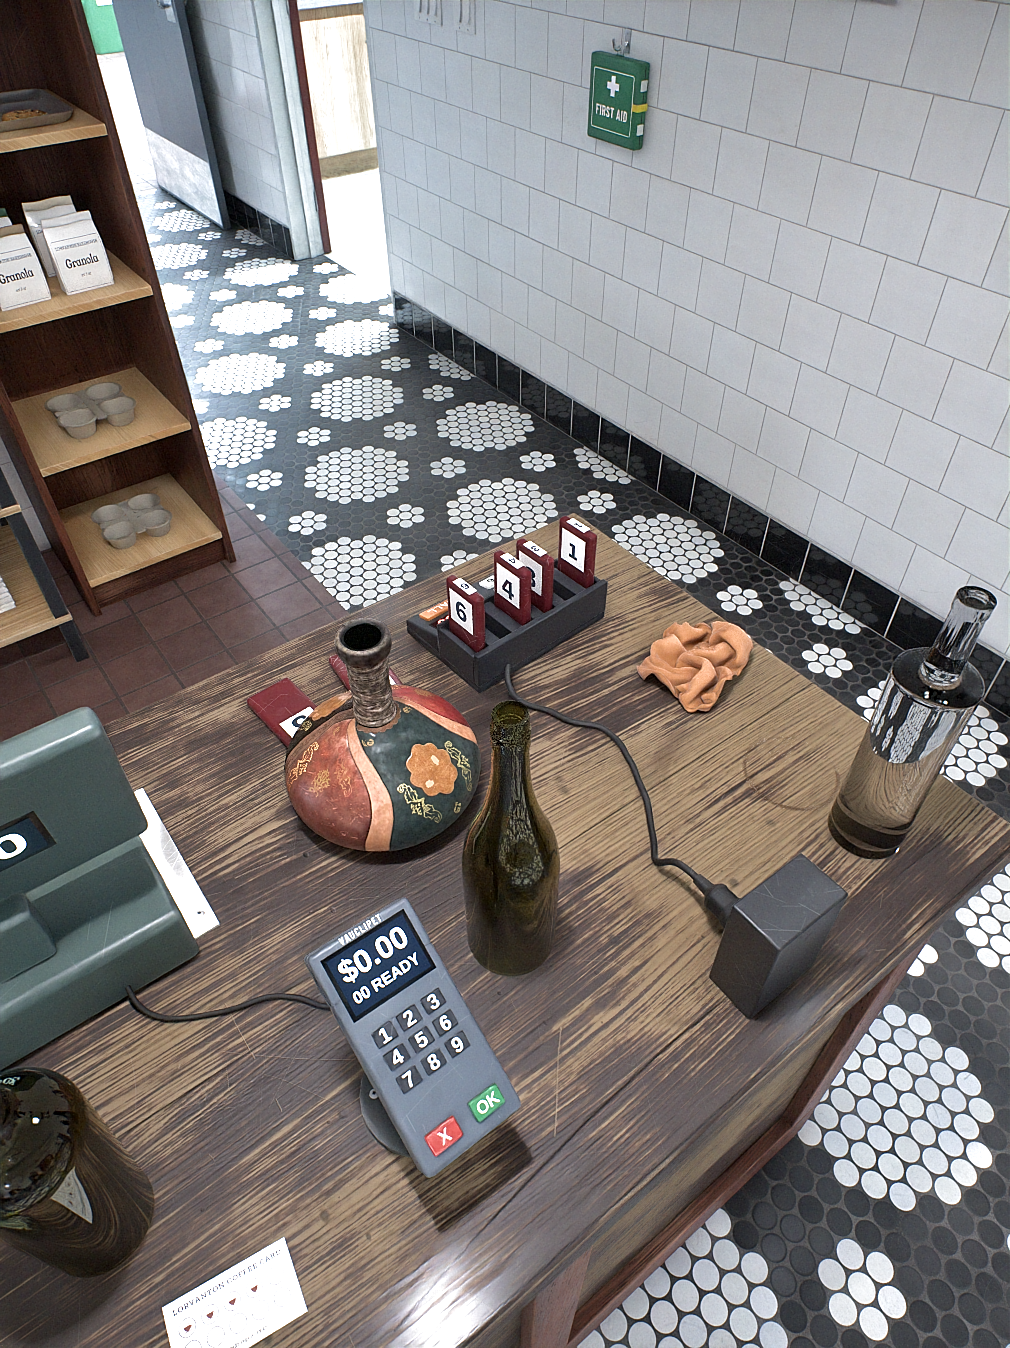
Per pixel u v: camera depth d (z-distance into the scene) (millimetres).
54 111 1938
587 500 2946
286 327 3925
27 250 1991
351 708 868
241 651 2435
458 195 3170
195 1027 758
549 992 778
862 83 1871
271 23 3823
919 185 1867
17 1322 612
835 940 812
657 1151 687
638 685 1046
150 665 2398
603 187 2591
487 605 1067
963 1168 1509
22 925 683
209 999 776
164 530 2603
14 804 609
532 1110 709
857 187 1977
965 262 1858
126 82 7350
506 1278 628
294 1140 694
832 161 1998
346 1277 629
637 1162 681
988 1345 1336
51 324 2407
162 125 4859
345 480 3042
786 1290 1387
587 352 2967
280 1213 658
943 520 2160
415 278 3645
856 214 2005
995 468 1998
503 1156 685
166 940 760
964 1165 1512
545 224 2863
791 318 2263
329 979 607
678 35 2176
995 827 899
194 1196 667
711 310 2462
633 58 2312
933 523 2186
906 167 1872
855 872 863
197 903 839
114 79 7432
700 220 2361
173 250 4604
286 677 1043
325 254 4550
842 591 2507
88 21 7965
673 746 979
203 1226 653
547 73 2577
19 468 2438
